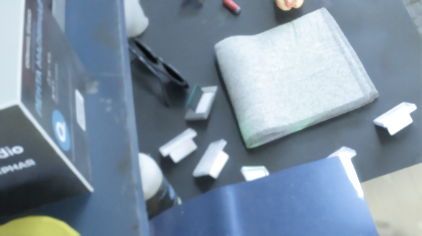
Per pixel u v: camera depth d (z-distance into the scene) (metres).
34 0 0.419
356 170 0.823
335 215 0.639
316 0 1.031
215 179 0.816
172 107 0.894
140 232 0.407
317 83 0.904
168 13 1.020
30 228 0.362
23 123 0.353
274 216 0.638
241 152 0.843
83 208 0.418
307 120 0.861
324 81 0.906
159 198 0.721
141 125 0.874
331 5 1.022
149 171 0.699
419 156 0.834
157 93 0.912
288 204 0.648
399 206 0.763
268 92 0.890
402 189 0.779
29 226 0.363
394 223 0.748
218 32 0.990
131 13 0.952
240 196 0.658
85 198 0.424
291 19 1.004
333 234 0.622
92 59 0.511
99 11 0.548
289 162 0.832
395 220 0.751
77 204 0.420
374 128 0.866
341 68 0.920
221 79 0.927
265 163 0.832
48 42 0.426
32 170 0.386
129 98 0.495
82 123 0.452
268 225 0.630
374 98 0.895
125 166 0.442
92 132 0.462
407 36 0.975
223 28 0.995
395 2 1.023
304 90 0.897
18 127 0.354
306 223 0.631
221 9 1.023
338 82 0.904
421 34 2.149
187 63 0.949
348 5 1.021
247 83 0.885
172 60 0.953
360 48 0.961
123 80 0.496
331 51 0.942
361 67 0.925
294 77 0.913
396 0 1.026
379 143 0.849
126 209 0.419
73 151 0.411
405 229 0.742
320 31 0.968
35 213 0.414
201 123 0.876
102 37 0.527
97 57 0.512
